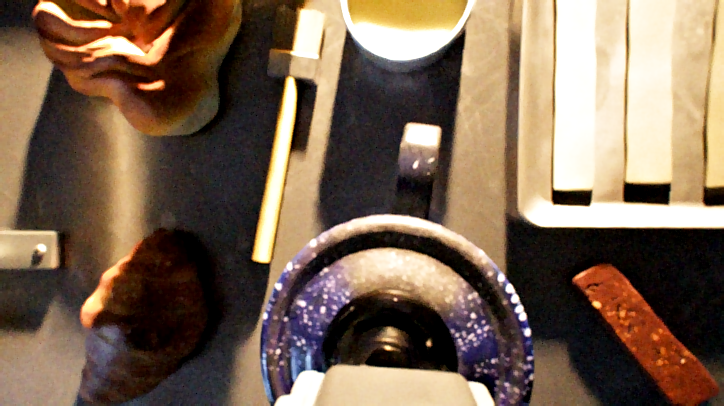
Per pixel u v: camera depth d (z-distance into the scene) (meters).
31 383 0.399
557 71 0.341
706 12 0.334
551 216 0.338
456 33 0.322
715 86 0.329
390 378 0.098
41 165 0.401
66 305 0.397
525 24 0.333
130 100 0.351
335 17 0.371
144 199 0.390
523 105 0.333
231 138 0.381
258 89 0.379
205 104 0.367
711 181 0.328
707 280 0.335
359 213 0.366
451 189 0.357
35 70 0.403
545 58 0.346
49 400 0.397
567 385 0.345
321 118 0.372
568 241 0.346
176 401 0.384
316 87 0.373
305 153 0.373
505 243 0.351
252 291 0.377
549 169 0.344
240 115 0.381
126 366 0.340
